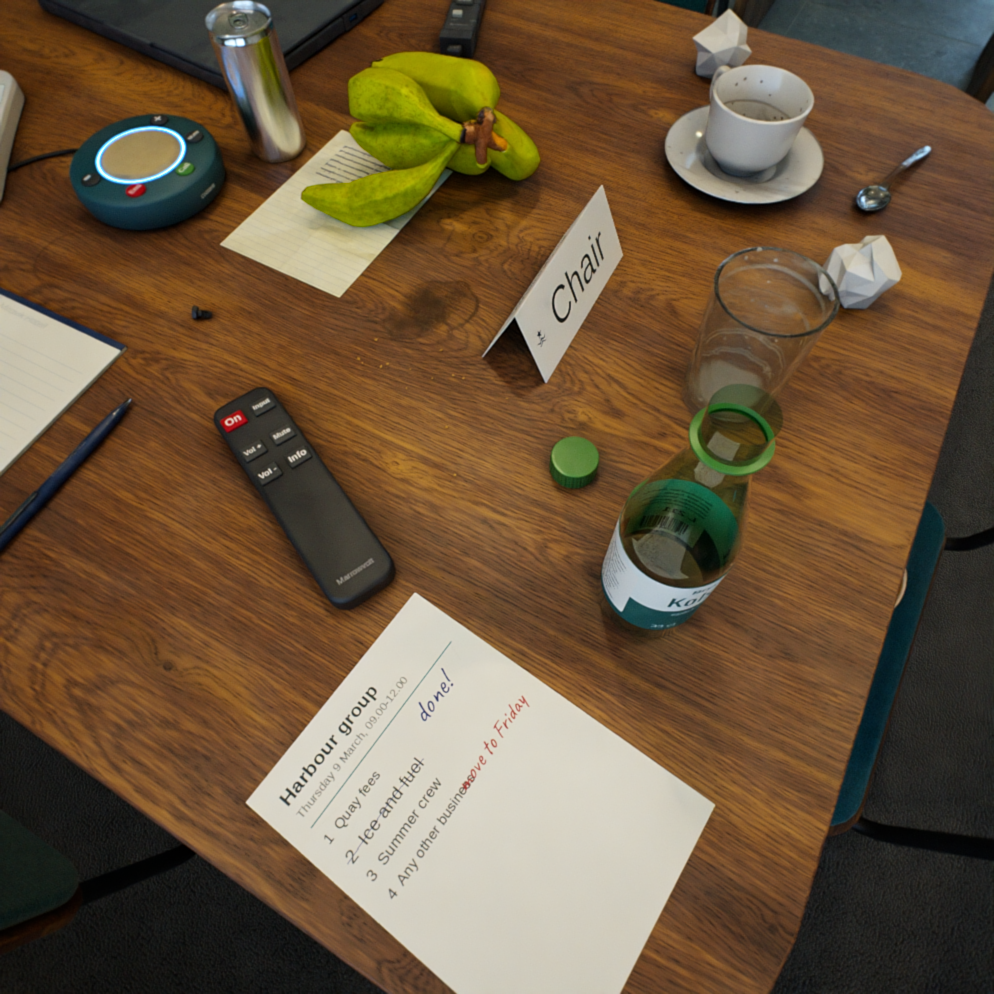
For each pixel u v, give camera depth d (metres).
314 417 0.480
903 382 0.490
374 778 0.366
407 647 0.401
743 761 0.369
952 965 0.929
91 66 0.690
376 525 0.439
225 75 0.550
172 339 0.516
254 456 0.442
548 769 0.368
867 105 0.648
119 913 0.966
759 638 0.402
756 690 0.387
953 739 1.068
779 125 0.528
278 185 0.600
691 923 0.334
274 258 0.556
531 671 0.393
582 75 0.675
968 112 0.641
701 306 0.527
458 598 0.415
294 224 0.575
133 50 0.703
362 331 0.518
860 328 0.515
